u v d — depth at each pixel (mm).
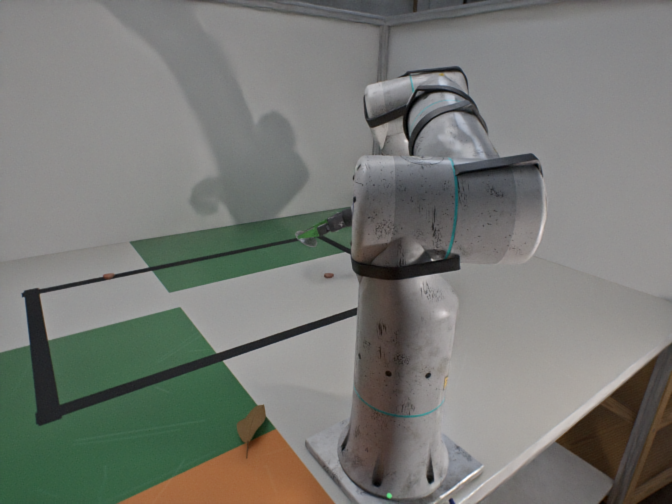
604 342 949
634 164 1164
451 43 1558
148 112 1369
